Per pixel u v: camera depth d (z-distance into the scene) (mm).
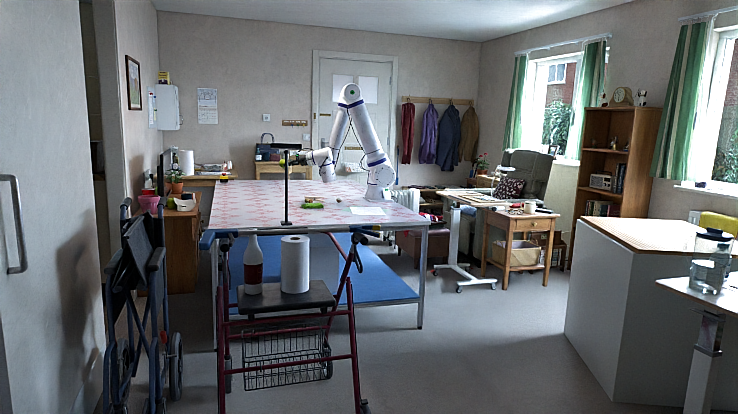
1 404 1268
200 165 5211
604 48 4128
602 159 4215
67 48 1826
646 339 2201
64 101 1774
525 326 3091
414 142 6189
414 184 6306
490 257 4057
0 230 1236
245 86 5391
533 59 5207
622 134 4038
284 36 5421
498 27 5228
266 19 5249
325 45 5587
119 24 3076
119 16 3083
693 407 1608
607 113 4134
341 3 4392
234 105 5392
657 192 3768
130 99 3287
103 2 2867
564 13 4467
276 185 4069
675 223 2735
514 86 5372
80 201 1940
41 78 1550
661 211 3738
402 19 4993
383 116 5987
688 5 3480
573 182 4665
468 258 4503
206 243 1500
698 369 1588
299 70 5547
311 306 1915
